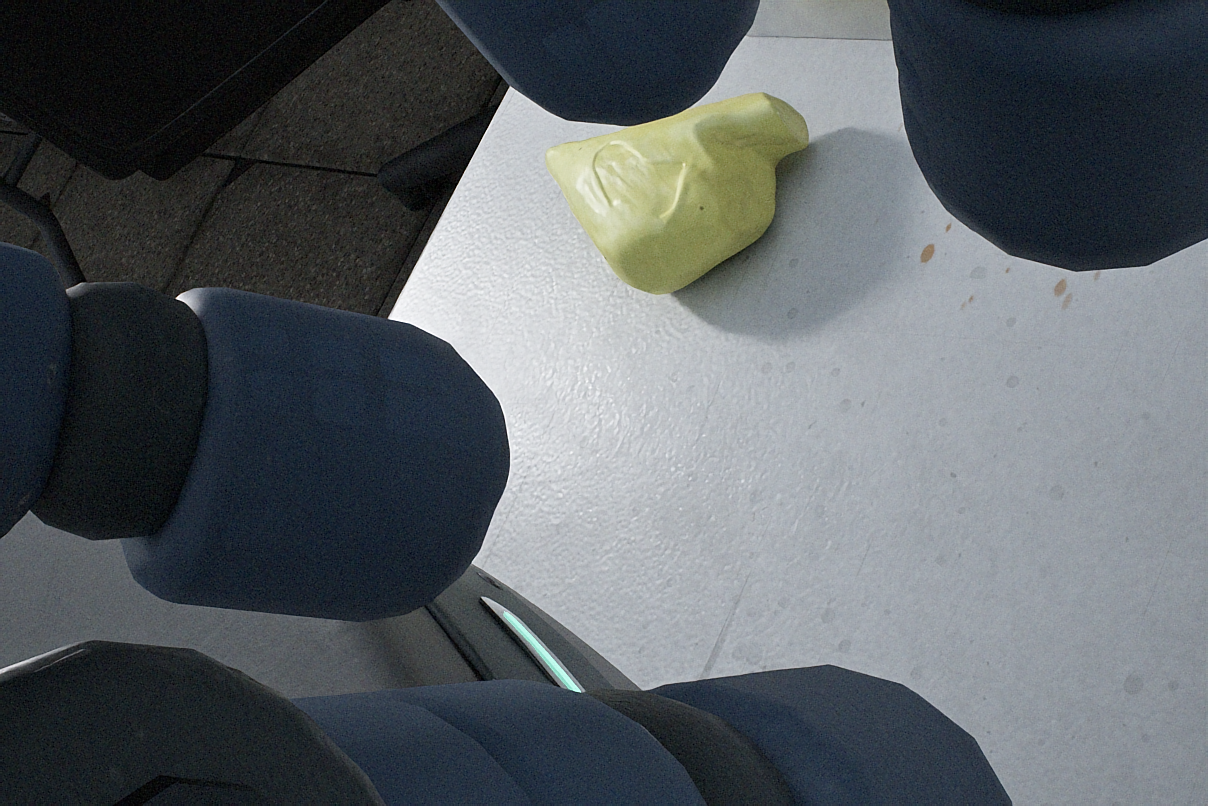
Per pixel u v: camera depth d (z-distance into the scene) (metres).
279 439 0.112
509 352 0.502
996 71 0.083
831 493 0.400
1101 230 0.093
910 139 0.101
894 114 0.443
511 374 0.497
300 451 0.113
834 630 0.381
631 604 0.425
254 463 0.111
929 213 0.420
